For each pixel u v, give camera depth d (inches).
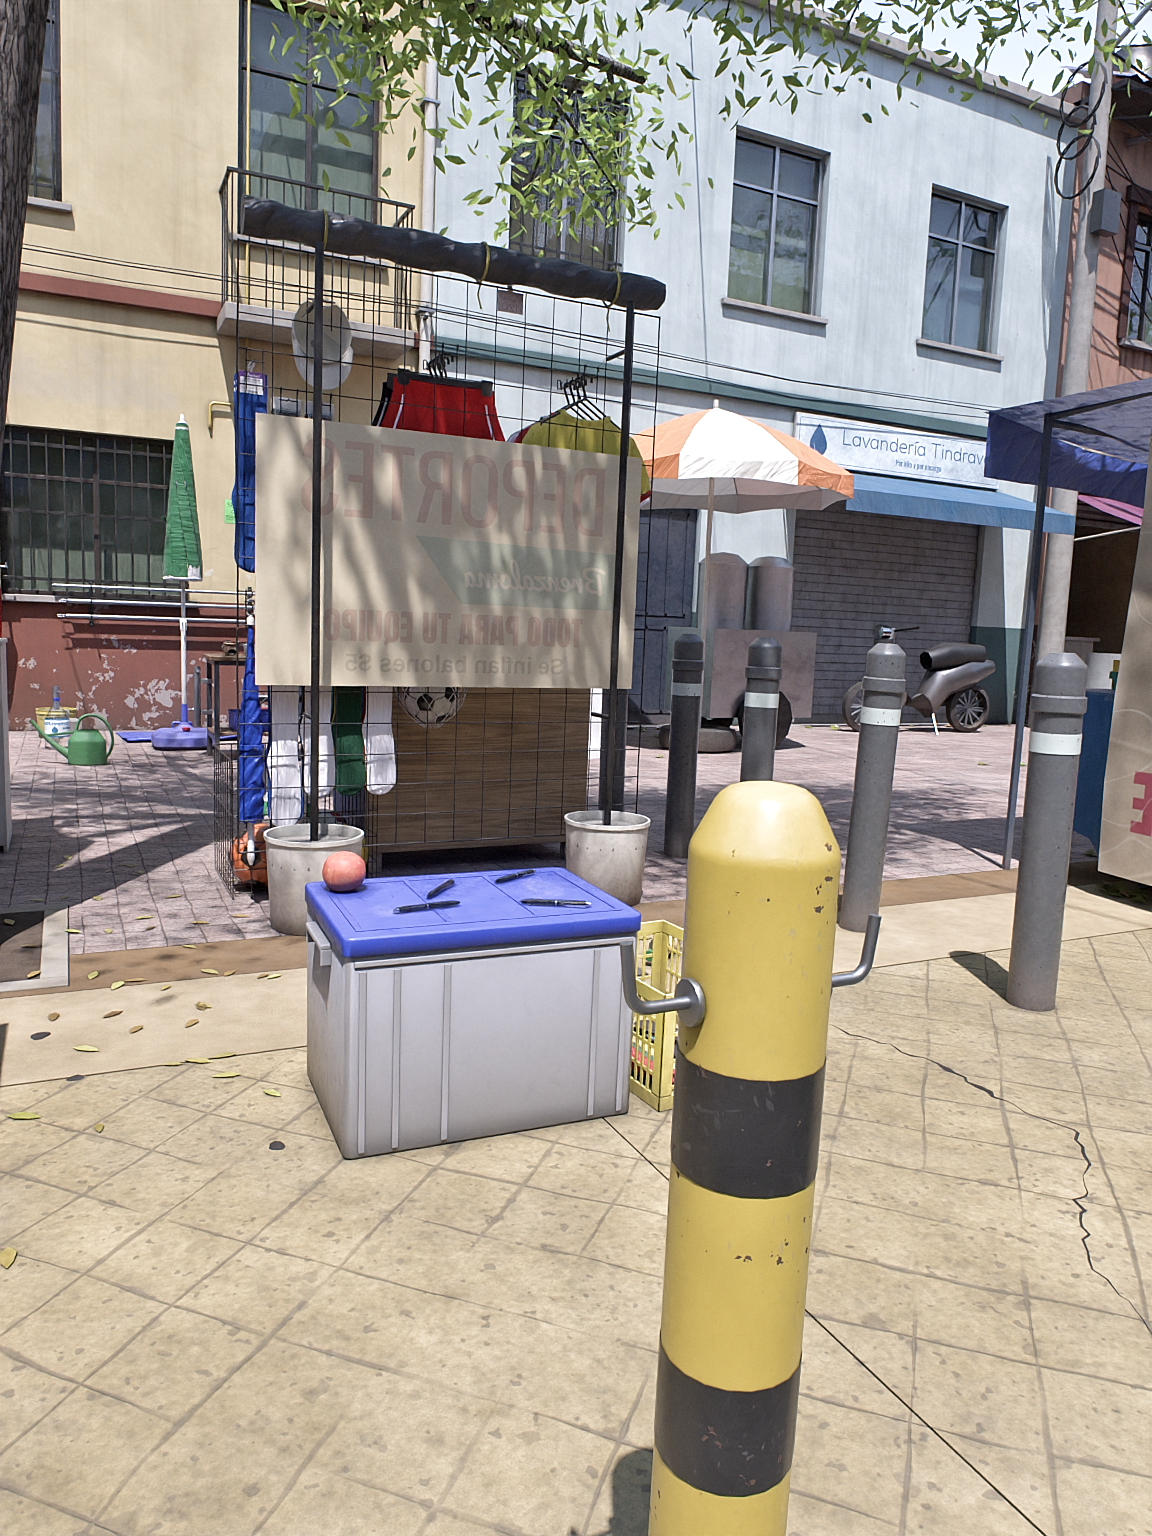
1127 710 149.36
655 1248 62.79
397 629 131.04
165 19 291.92
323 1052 77.48
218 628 321.74
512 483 134.89
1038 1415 50.06
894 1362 53.52
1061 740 101.79
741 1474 27.56
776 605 337.60
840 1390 51.38
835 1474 46.12
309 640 126.51
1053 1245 64.51
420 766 152.06
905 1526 43.45
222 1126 75.49
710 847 26.18
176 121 296.90
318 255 114.95
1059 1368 53.42
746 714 149.41
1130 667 149.05
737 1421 27.34
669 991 99.16
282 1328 54.28
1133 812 148.75
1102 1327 56.78
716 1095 26.44
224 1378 50.48
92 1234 61.68
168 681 317.61
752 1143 26.27
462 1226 64.28
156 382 304.49
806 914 25.63
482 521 133.87
